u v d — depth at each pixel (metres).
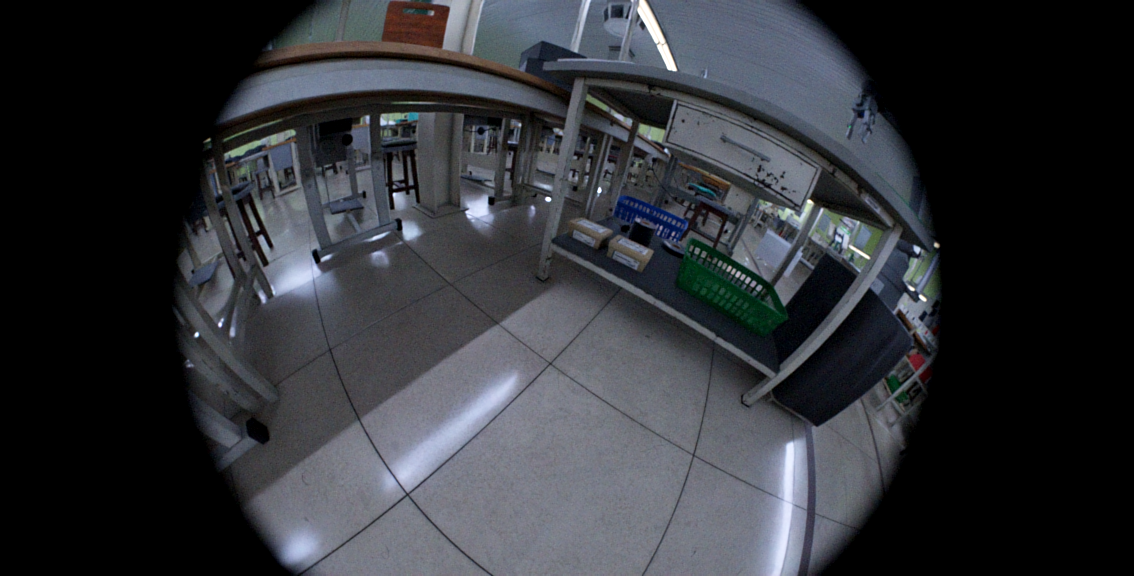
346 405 0.375
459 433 0.425
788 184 0.308
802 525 0.200
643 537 0.289
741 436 0.493
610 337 0.755
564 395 0.559
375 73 0.205
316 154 0.907
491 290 0.828
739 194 1.730
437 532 0.246
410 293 0.727
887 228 0.151
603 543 0.281
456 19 0.589
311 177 0.523
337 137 0.977
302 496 0.165
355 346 0.506
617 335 0.768
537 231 1.317
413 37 0.347
